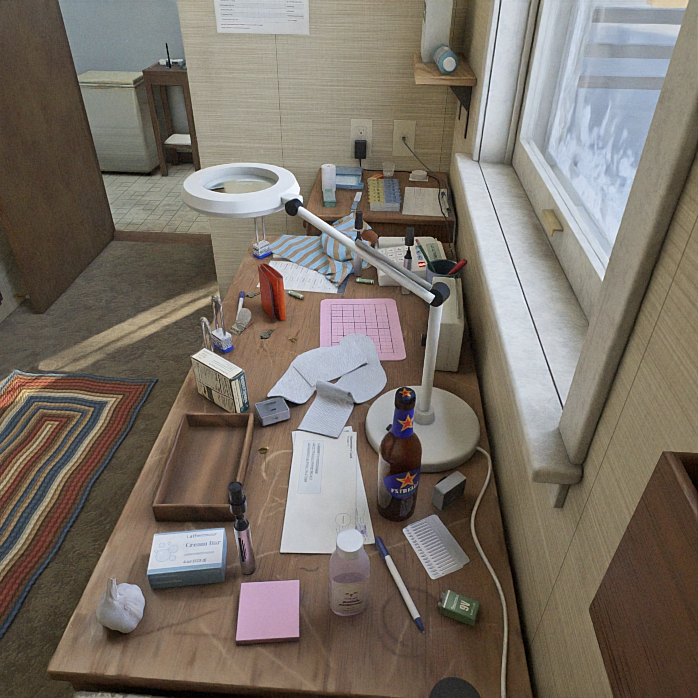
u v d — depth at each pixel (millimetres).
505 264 906
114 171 4210
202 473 911
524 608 752
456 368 1132
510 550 842
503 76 1201
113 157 4061
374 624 722
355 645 700
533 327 763
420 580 771
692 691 271
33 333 2521
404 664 683
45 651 1415
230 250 2158
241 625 708
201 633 710
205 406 1047
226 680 666
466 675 673
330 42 1724
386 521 848
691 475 310
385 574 778
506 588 763
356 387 1090
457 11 1656
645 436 439
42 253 2589
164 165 4088
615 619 359
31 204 2491
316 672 674
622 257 464
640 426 448
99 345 2454
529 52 1162
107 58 3988
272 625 708
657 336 428
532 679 701
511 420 875
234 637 706
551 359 705
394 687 662
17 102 2365
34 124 2485
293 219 2068
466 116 1533
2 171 2293
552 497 620
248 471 923
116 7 3799
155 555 758
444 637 709
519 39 1159
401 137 1868
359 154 1879
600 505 519
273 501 875
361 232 1571
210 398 1051
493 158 1301
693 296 381
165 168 4104
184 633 710
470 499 883
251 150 1931
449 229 1626
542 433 600
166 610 733
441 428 968
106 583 762
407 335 1240
